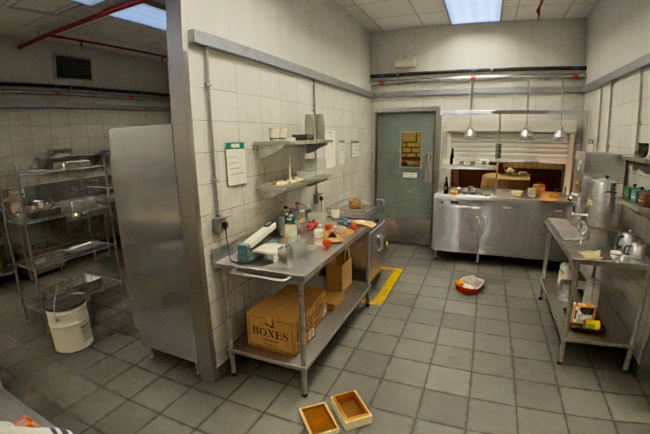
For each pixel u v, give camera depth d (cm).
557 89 441.5
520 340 294.6
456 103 498.2
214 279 243.4
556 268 453.5
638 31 258.8
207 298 237.8
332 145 416.7
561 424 199.8
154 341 265.7
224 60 236.1
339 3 401.7
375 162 563.2
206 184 230.0
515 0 376.7
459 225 470.1
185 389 241.9
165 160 223.2
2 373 242.2
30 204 468.8
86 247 361.1
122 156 238.2
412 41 503.0
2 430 95.5
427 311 351.5
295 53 322.8
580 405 213.6
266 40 279.0
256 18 264.2
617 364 250.7
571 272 326.6
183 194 223.0
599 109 364.2
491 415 213.1
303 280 213.5
